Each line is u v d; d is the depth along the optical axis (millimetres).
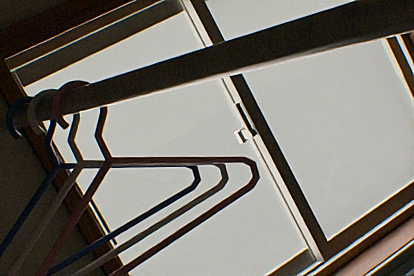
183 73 695
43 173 1372
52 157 1082
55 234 1375
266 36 590
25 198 1356
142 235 1045
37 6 1385
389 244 1721
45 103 980
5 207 1340
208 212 1005
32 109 989
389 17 484
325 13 537
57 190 1375
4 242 1048
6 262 1335
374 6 494
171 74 712
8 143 1349
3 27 1357
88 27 1503
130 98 805
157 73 732
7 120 1060
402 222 1803
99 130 940
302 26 554
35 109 993
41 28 1372
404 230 1756
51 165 1365
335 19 524
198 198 1090
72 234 1388
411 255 1676
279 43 577
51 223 1373
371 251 1728
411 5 467
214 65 653
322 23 535
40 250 1361
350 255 1734
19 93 1349
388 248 1704
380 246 1732
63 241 902
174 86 726
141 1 1554
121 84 796
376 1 493
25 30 1360
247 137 1678
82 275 1002
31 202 1067
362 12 502
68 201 1375
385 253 1687
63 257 1378
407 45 1840
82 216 1384
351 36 518
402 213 1804
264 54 596
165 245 968
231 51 629
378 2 491
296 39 560
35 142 1356
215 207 1012
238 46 621
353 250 1738
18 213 1349
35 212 1362
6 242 1048
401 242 1704
